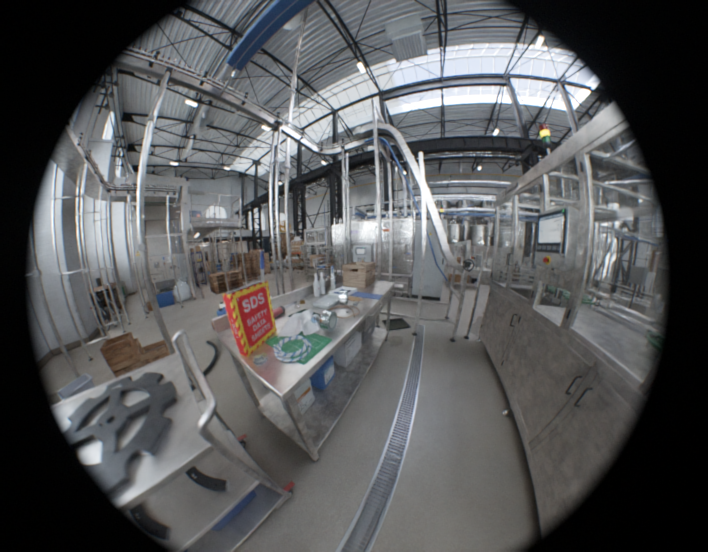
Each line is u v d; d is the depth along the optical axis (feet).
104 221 5.608
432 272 11.524
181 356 1.577
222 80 9.434
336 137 27.734
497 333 4.160
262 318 2.290
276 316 3.232
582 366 0.800
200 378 0.909
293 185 35.286
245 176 51.006
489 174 36.414
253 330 2.055
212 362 4.676
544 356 1.760
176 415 0.728
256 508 0.835
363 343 5.911
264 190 65.168
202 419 0.621
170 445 0.462
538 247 2.076
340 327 2.832
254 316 2.100
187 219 38.119
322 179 33.850
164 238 12.598
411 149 20.826
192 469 0.677
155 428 0.487
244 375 2.734
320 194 75.638
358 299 4.351
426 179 50.120
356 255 14.282
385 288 5.484
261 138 36.760
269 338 2.409
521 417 1.739
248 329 1.950
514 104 9.375
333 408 3.135
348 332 2.674
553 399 1.143
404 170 47.587
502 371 3.238
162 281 12.943
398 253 12.592
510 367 2.904
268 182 61.496
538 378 1.734
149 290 2.453
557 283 1.674
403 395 3.956
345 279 5.844
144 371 1.006
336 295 4.630
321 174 31.096
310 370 1.766
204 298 13.322
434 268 11.377
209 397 0.765
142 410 0.559
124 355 2.447
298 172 35.575
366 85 21.581
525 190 2.503
